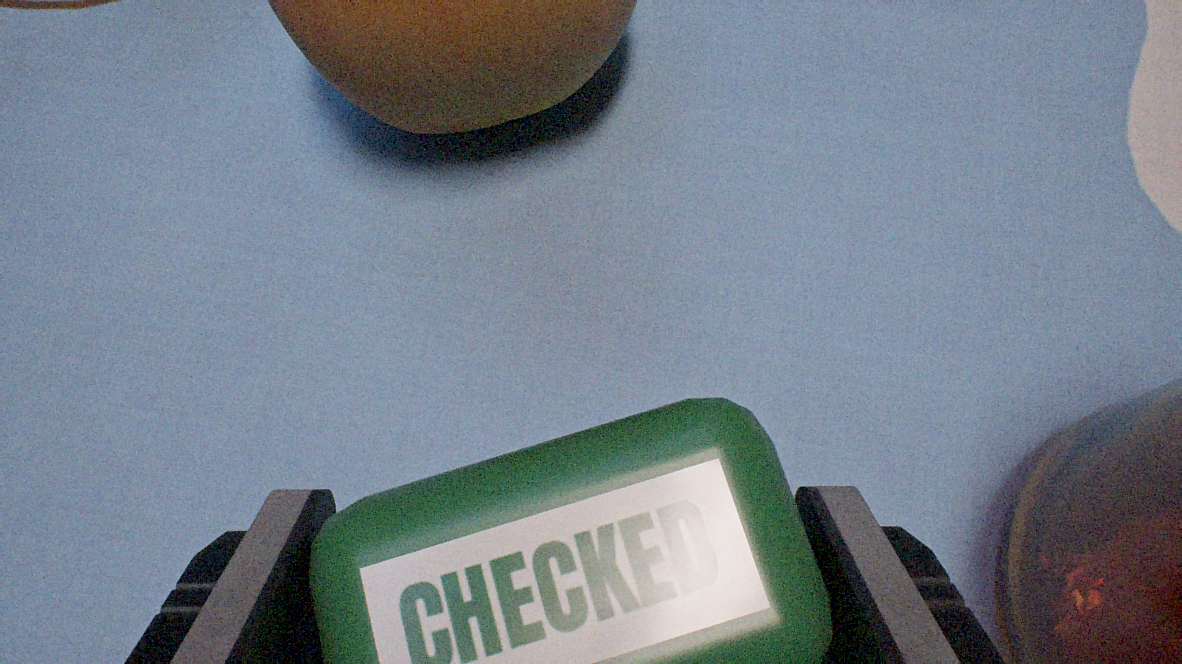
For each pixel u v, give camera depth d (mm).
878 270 174
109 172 189
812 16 192
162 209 186
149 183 188
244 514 166
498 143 187
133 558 165
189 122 192
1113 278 171
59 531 167
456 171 185
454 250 180
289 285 179
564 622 92
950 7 191
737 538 94
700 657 91
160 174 189
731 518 94
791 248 177
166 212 186
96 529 167
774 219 179
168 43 198
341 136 189
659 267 177
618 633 92
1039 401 165
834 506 107
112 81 196
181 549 165
